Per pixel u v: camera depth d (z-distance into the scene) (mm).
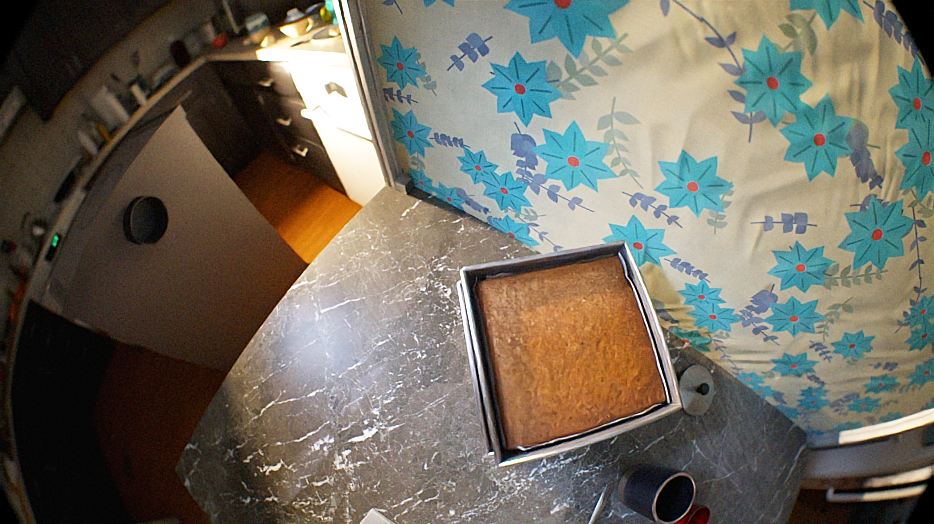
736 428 354
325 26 658
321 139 1009
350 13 249
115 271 333
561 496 342
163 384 989
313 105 795
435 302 480
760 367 330
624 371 277
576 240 433
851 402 158
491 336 308
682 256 315
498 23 218
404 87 365
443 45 273
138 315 406
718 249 265
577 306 314
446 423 398
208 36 840
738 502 280
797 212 154
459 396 416
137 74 680
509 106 305
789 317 230
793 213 159
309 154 1156
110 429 771
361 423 395
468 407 408
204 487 309
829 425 226
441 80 322
